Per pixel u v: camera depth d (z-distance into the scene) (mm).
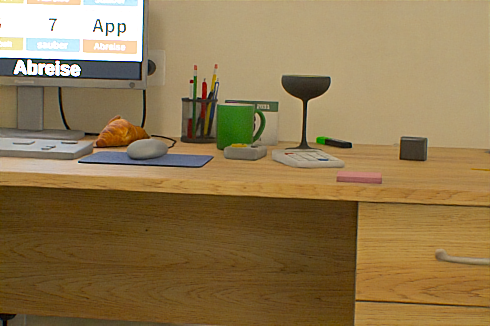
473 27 2560
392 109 2599
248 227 2498
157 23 2632
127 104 2661
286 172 2028
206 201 2501
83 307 2557
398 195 1866
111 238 2533
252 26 2611
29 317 2744
